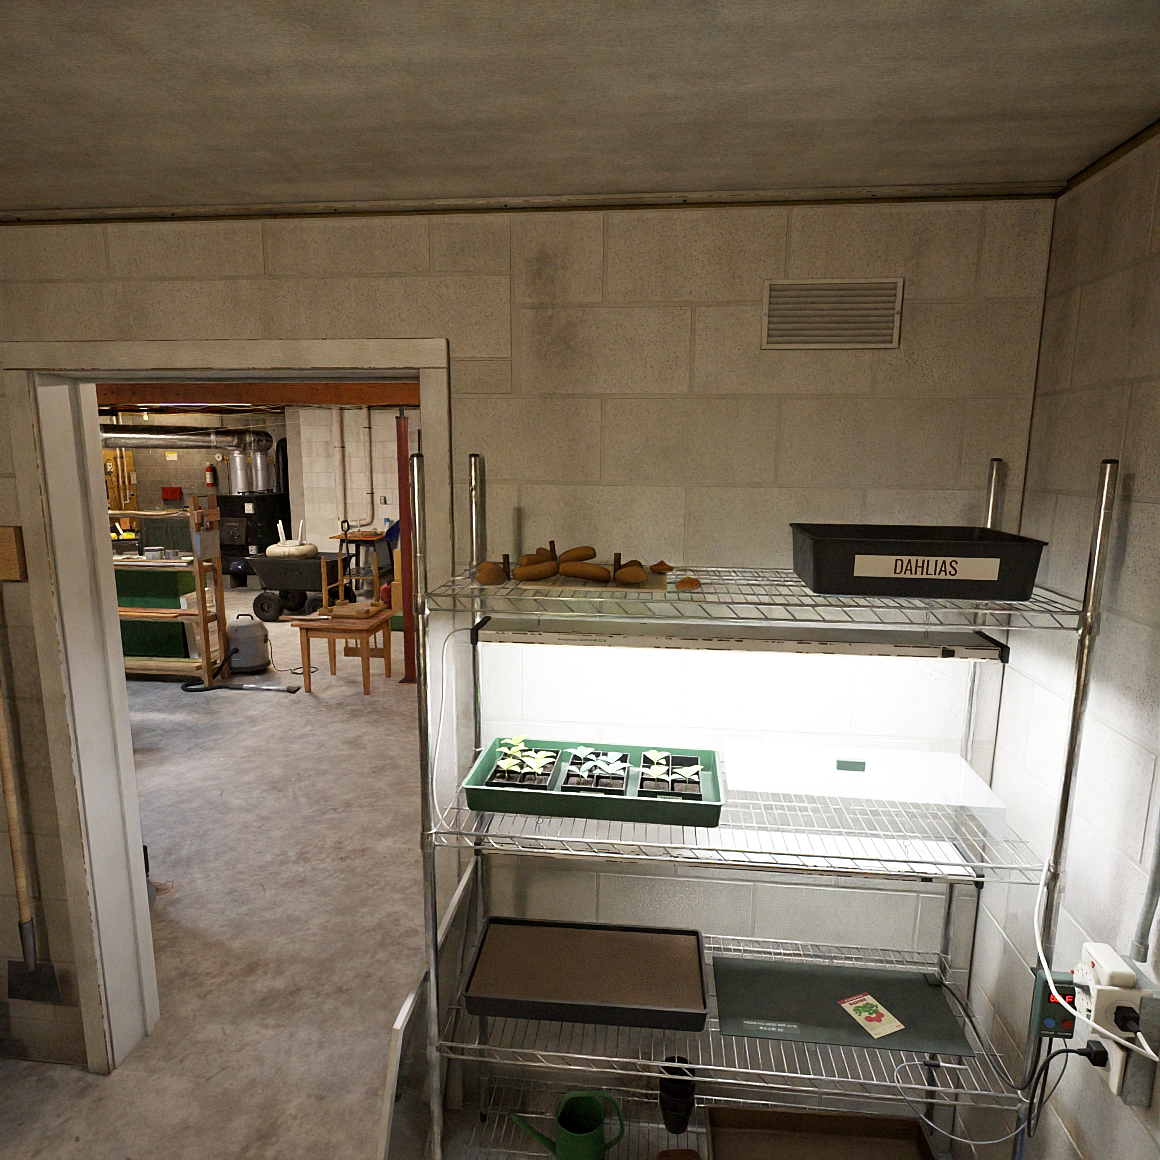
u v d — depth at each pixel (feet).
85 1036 7.173
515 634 5.019
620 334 5.591
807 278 5.382
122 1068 7.300
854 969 5.814
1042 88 3.733
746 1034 5.153
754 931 6.312
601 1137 5.783
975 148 4.466
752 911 6.292
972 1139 6.044
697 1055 6.576
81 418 6.602
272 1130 6.647
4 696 6.706
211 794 13.136
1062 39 3.294
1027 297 5.259
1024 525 5.454
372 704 17.889
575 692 6.115
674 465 5.714
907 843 5.353
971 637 4.948
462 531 5.985
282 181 5.105
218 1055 7.467
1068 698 4.829
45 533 6.305
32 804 6.864
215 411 37.433
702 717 6.036
